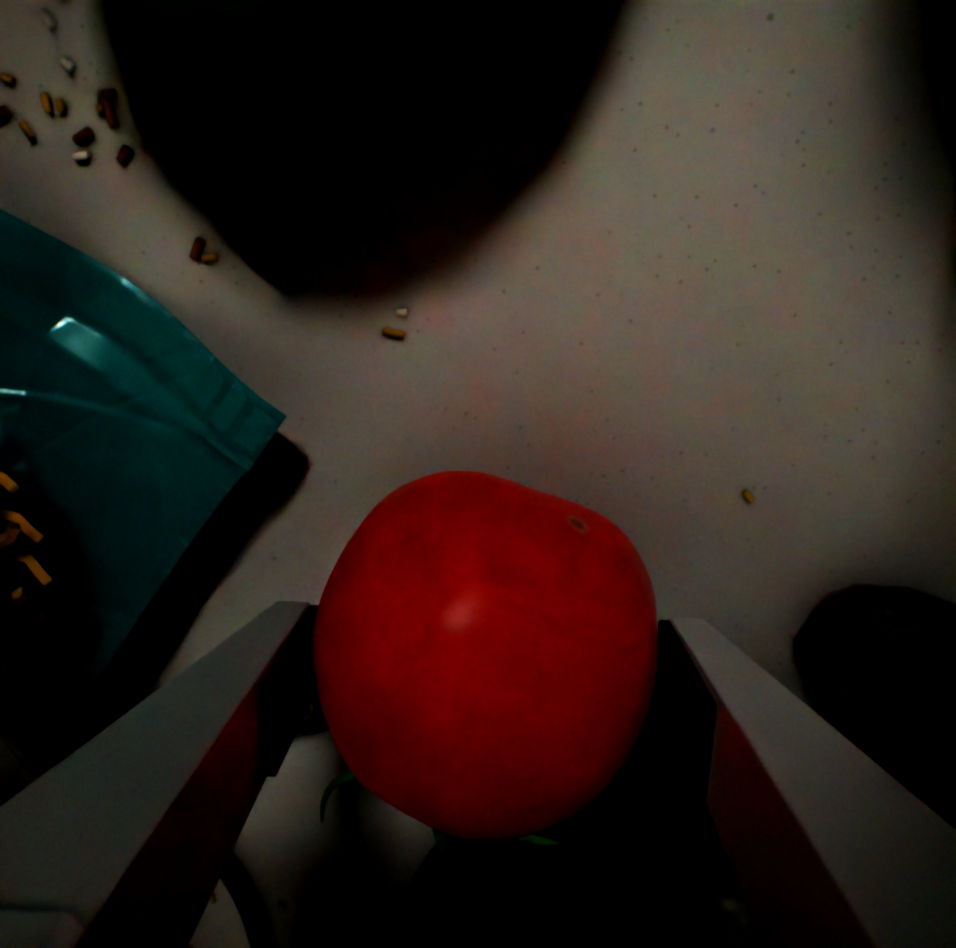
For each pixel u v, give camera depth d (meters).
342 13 0.134
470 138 0.140
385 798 0.128
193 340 0.155
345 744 0.127
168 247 0.156
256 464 0.174
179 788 0.087
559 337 0.153
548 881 0.184
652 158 0.137
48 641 0.177
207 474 0.158
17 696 0.166
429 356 0.158
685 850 0.174
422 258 0.150
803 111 0.131
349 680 0.123
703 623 0.143
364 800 0.214
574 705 0.119
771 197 0.137
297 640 0.131
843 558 0.164
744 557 0.167
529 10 0.130
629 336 0.151
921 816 0.086
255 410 0.150
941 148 0.130
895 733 0.180
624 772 0.184
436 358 0.158
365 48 0.136
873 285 0.141
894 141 0.131
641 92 0.133
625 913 0.167
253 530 0.182
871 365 0.147
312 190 0.148
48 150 0.151
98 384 0.159
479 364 0.157
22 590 0.149
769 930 0.092
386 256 0.151
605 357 0.153
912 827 0.084
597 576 0.125
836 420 0.152
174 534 0.164
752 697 0.114
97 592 0.172
